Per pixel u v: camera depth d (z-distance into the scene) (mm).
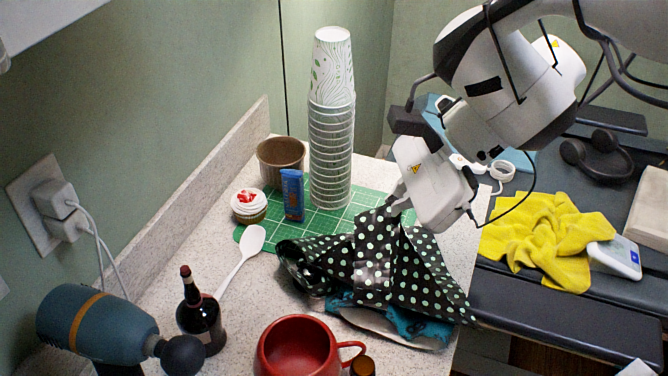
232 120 1019
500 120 604
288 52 1193
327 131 874
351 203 1008
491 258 1253
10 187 566
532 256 1231
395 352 778
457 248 931
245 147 1070
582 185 1458
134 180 775
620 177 1437
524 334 1148
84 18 612
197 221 957
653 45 412
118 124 712
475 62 582
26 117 570
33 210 603
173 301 838
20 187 578
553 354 1763
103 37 647
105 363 547
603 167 1518
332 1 1383
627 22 416
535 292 1193
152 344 539
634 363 799
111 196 735
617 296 1191
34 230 612
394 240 778
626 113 1752
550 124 581
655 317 1181
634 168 1517
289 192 918
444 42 596
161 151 821
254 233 924
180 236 913
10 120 552
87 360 752
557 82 586
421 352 778
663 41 402
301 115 1373
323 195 969
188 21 805
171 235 884
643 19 403
